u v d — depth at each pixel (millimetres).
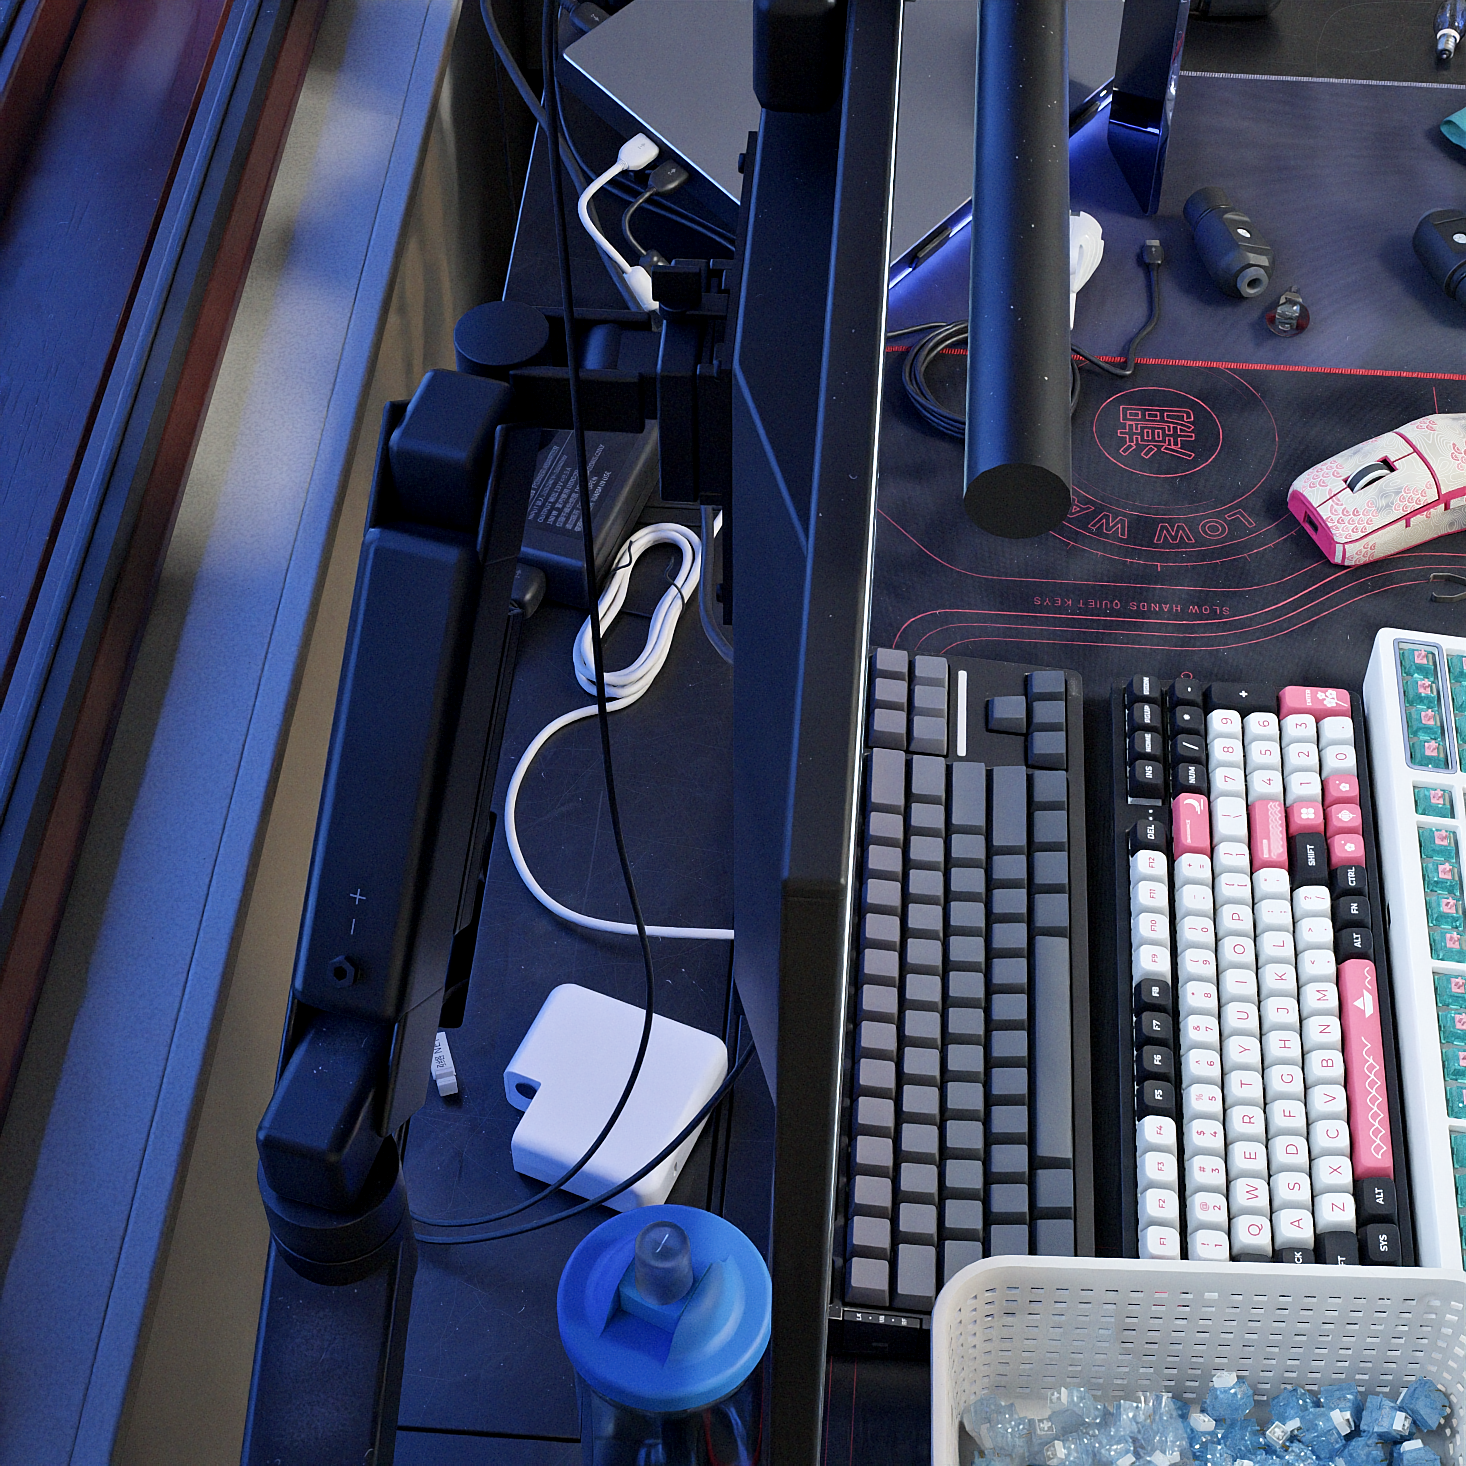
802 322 685
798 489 647
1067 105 629
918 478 1432
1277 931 1215
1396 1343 1053
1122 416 1462
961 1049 1164
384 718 864
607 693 1342
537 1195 1114
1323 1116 1152
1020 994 1183
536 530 1372
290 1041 896
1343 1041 1181
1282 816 1251
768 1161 1176
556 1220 1105
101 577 1468
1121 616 1369
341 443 1632
